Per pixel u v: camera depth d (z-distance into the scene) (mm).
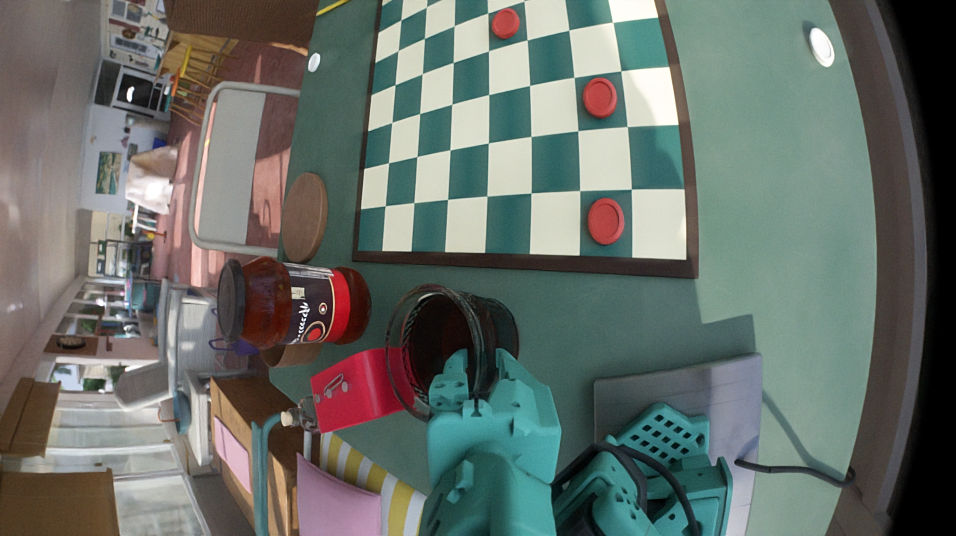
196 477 1697
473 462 124
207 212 873
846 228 81
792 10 96
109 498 1015
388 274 406
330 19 562
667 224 205
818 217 107
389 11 439
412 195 382
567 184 265
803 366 112
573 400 252
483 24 329
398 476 373
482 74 328
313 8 1165
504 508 91
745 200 161
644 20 211
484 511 101
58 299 3821
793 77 113
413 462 359
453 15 359
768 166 143
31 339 2143
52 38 1918
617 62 232
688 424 162
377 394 278
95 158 6444
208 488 1647
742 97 156
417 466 355
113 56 6219
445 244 348
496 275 312
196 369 1938
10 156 1443
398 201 396
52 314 3105
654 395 194
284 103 2231
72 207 5103
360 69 478
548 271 278
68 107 3546
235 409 1339
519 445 137
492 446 137
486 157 321
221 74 3837
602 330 241
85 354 2535
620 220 226
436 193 360
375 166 428
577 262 256
